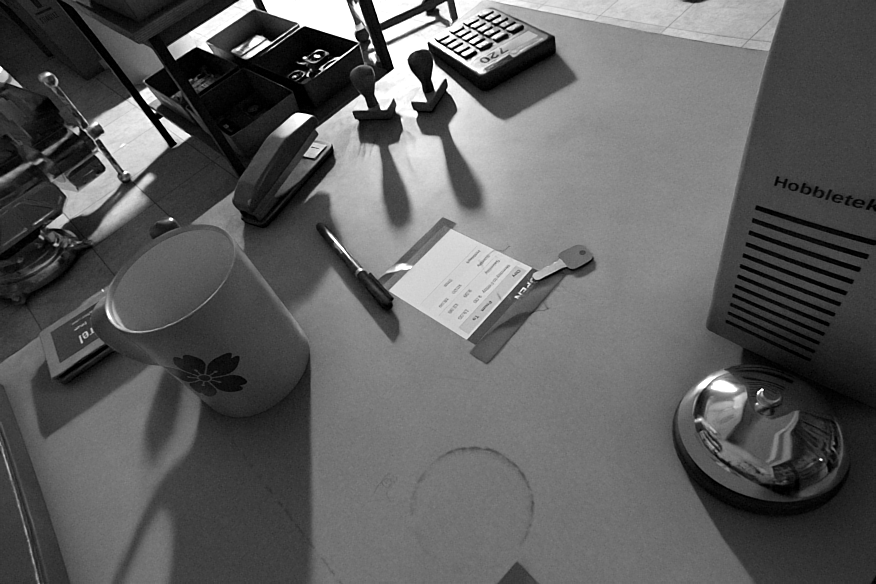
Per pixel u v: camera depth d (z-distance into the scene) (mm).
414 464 388
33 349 569
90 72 3335
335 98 2107
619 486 345
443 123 622
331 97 2113
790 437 294
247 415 448
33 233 2186
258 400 437
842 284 280
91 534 423
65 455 475
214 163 2438
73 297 2118
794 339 327
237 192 581
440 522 360
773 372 321
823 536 306
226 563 381
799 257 286
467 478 372
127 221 2338
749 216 290
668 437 355
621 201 484
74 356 524
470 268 483
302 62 2302
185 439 452
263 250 571
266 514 395
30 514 425
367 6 1957
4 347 2038
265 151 588
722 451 306
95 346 525
